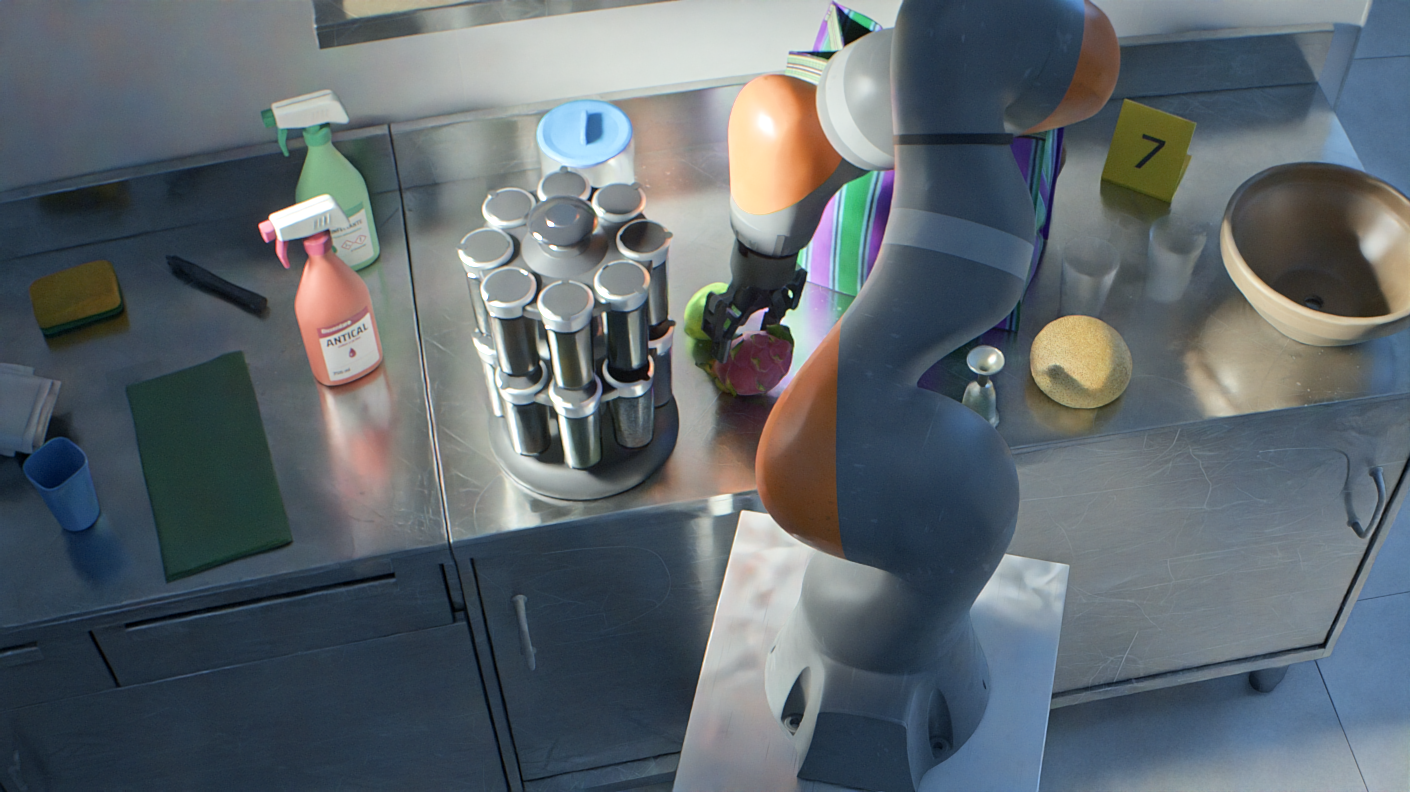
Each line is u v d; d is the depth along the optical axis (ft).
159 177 7.217
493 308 6.241
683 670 8.549
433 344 7.346
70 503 6.556
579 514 7.053
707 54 7.701
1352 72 13.092
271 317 7.314
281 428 7.067
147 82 6.890
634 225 6.438
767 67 7.863
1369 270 8.041
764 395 7.394
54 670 6.979
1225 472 8.270
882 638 6.090
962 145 5.397
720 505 7.232
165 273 7.358
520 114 7.568
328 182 7.039
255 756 7.939
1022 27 5.355
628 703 8.656
